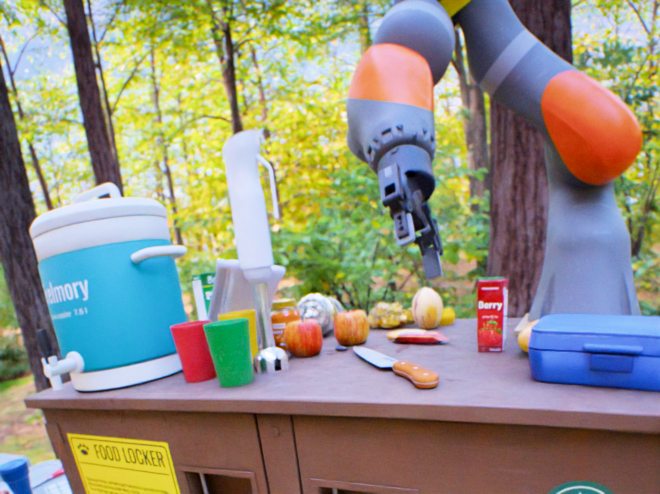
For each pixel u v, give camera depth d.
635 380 0.498
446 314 1.081
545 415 0.483
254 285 0.736
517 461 0.544
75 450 0.933
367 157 0.587
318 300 1.046
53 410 0.909
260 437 0.701
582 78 0.648
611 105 0.636
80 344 0.789
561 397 0.505
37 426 4.101
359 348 0.854
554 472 0.530
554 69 0.662
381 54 0.539
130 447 0.846
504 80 0.709
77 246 0.715
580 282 0.809
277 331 0.969
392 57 0.538
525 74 0.683
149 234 0.774
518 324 1.007
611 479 0.502
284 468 0.706
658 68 16.874
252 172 0.653
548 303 0.883
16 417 4.599
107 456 0.891
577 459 0.511
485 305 0.726
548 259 0.865
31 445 3.547
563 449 0.514
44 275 0.758
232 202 0.672
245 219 0.674
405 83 0.536
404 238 0.512
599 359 0.506
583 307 0.814
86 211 0.693
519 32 0.659
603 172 0.712
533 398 0.511
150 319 0.809
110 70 25.015
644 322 0.510
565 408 0.472
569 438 0.505
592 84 0.643
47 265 0.739
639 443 0.472
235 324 0.679
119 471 0.894
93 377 0.820
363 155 0.649
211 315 0.913
